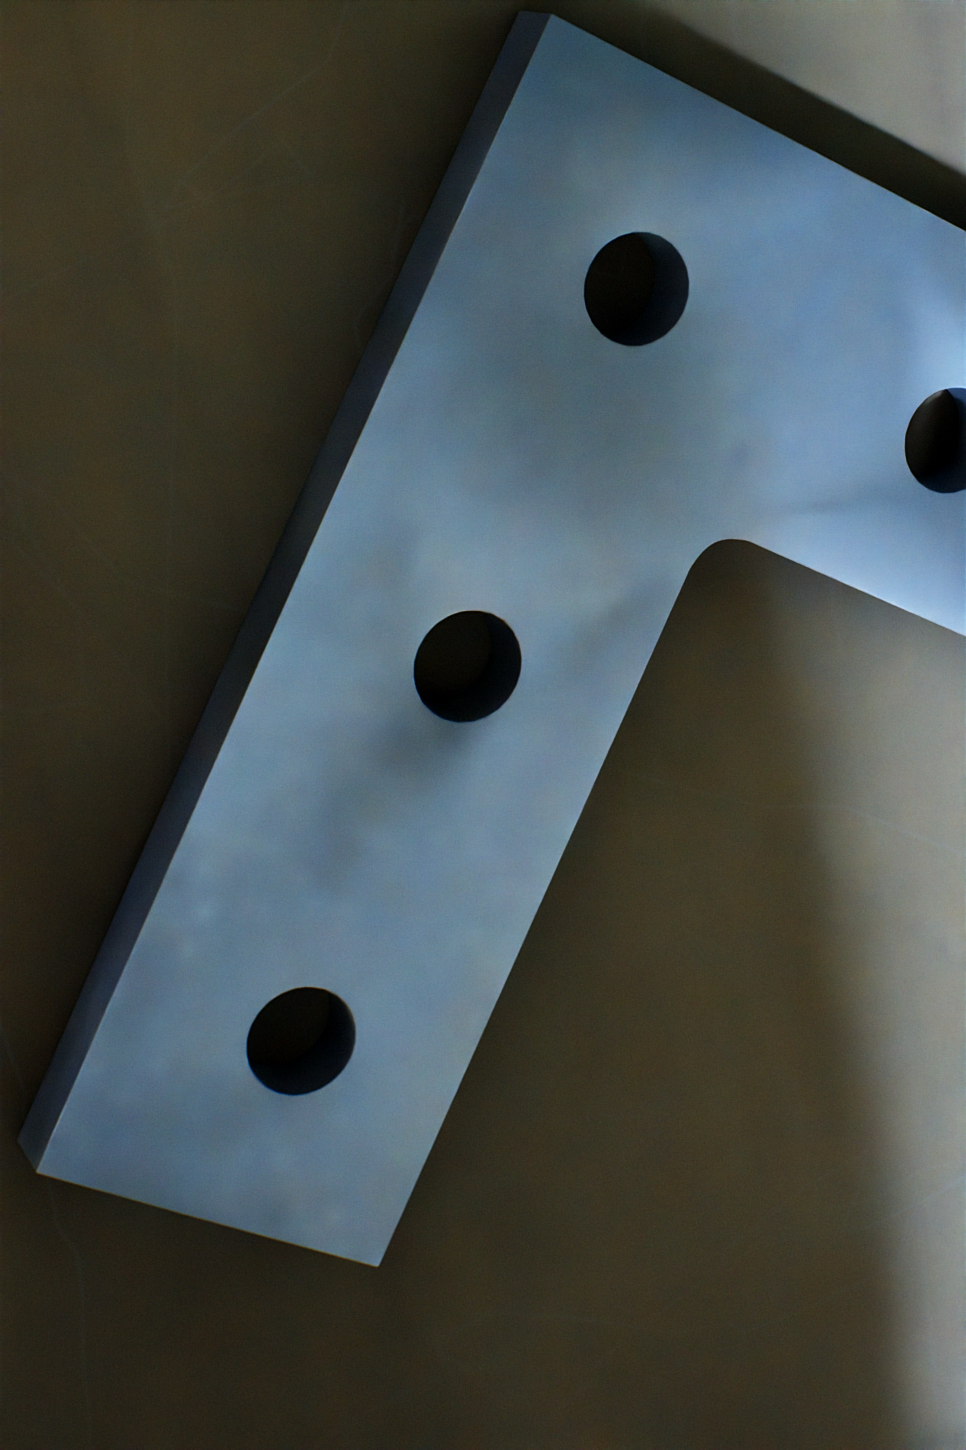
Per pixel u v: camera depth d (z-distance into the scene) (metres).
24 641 0.132
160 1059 0.134
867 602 0.153
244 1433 0.144
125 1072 0.133
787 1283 0.158
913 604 0.149
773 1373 0.159
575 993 0.149
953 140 0.150
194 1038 0.135
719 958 0.152
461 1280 0.148
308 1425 0.146
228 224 0.133
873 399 0.146
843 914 0.156
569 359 0.138
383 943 0.139
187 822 0.133
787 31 0.145
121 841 0.136
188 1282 0.141
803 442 0.145
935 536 0.149
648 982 0.151
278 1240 0.143
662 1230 0.154
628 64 0.137
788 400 0.144
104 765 0.135
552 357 0.137
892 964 0.158
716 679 0.149
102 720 0.134
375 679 0.136
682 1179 0.154
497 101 0.136
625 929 0.149
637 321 0.143
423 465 0.135
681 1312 0.155
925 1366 0.164
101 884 0.136
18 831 0.133
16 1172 0.136
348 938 0.138
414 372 0.134
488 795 0.140
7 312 0.129
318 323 0.136
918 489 0.148
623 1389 0.154
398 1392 0.148
